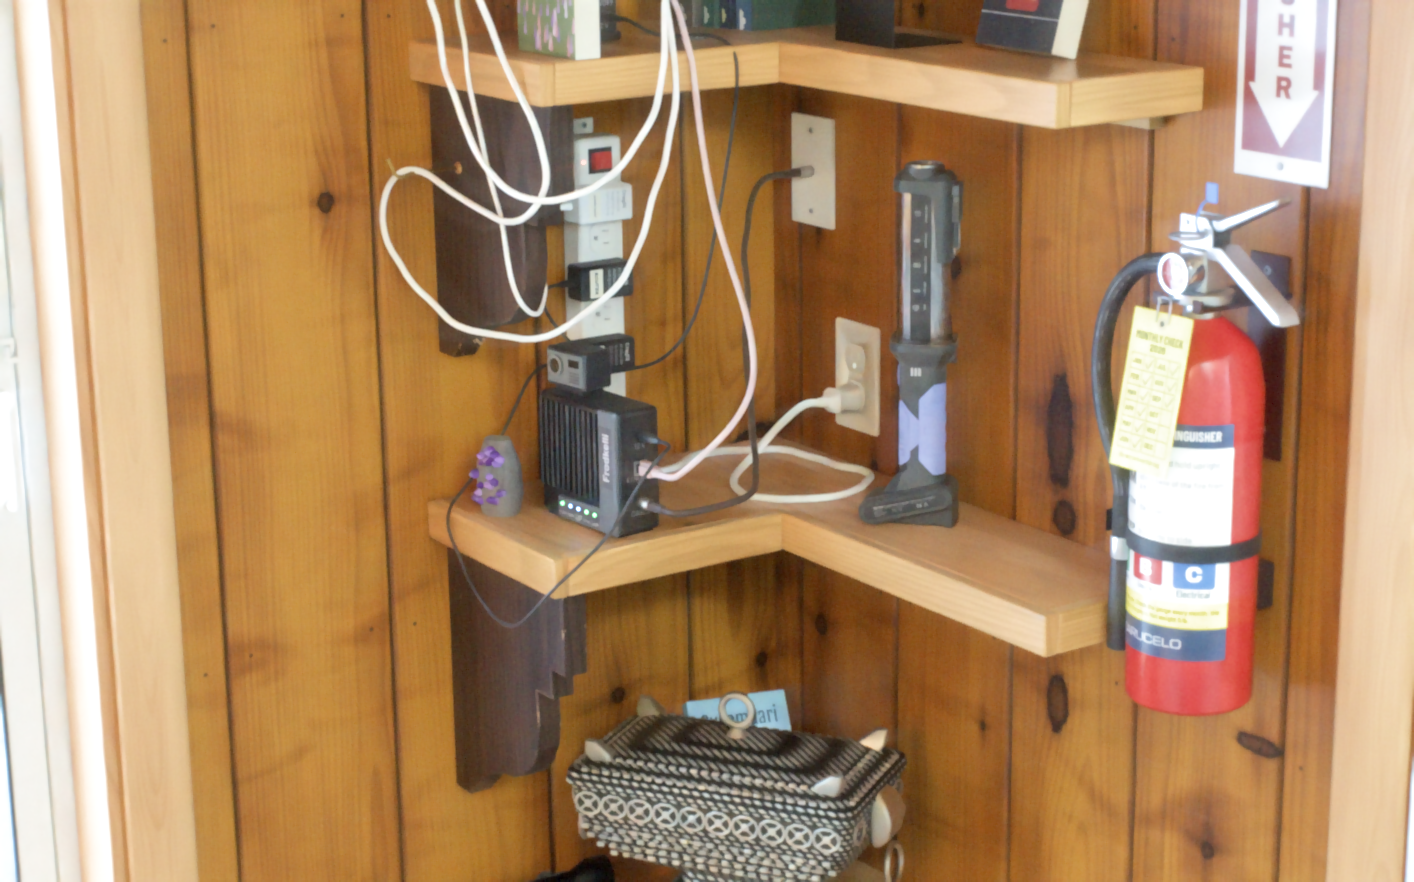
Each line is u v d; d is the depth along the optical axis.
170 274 2.454
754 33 2.553
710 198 2.454
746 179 2.794
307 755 2.641
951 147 2.560
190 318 2.475
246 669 2.583
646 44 2.478
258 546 2.563
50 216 2.412
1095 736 2.517
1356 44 2.117
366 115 2.535
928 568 2.421
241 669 2.580
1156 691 2.238
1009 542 2.496
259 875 2.638
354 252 2.555
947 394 2.624
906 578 2.446
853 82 2.397
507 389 2.683
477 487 2.606
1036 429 2.520
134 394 2.443
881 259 2.679
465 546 2.601
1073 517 2.495
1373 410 2.140
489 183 2.459
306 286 2.534
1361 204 2.119
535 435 2.714
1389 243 2.100
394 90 2.543
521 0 2.434
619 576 2.504
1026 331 2.510
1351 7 2.116
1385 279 2.109
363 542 2.627
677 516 2.483
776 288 2.840
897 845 2.635
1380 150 2.091
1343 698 2.216
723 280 2.804
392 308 2.590
